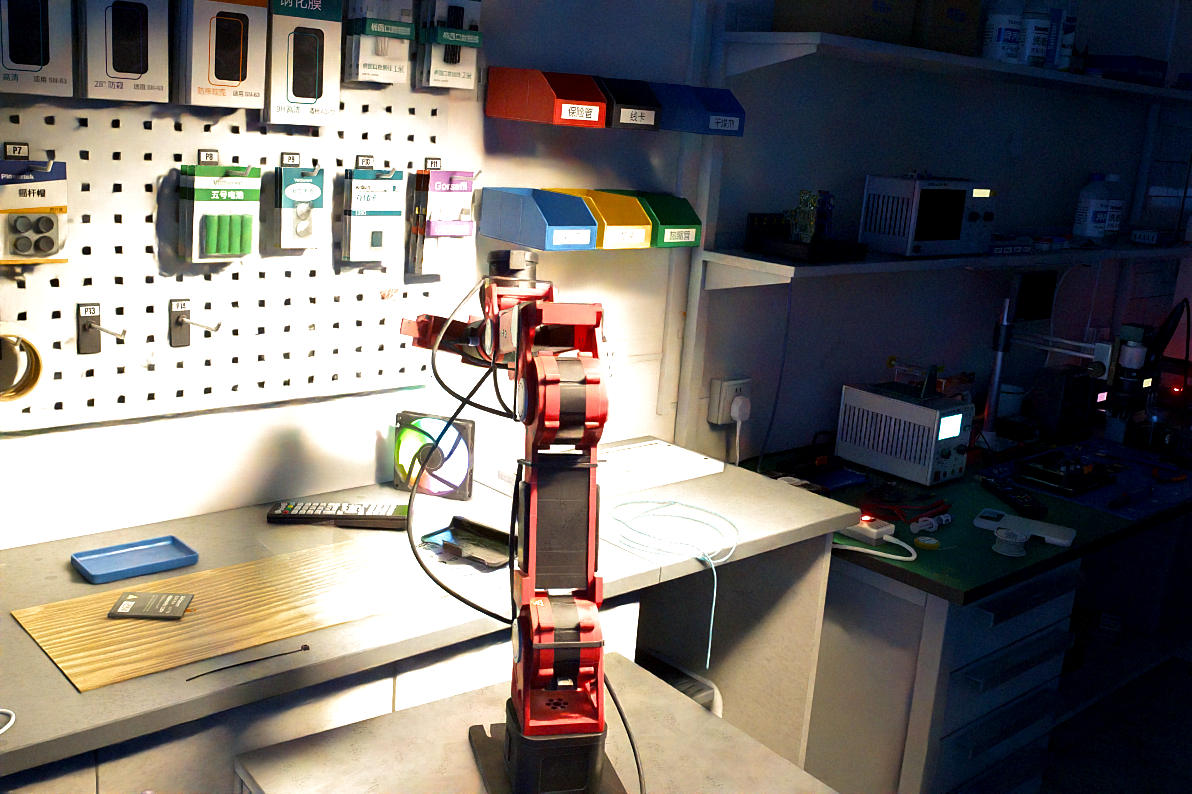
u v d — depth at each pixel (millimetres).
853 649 2061
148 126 1470
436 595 1417
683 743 1243
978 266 2387
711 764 1206
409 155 1703
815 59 2294
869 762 2059
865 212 2293
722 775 1188
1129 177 3308
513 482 1857
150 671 1184
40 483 1478
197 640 1257
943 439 2305
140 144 1445
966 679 1967
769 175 2278
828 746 2124
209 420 1611
